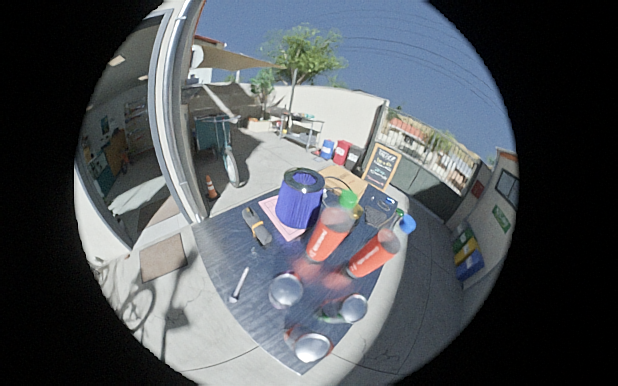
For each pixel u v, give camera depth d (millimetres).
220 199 1467
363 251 227
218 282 194
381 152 1884
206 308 465
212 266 220
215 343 235
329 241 216
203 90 2891
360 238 365
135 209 785
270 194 484
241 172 2061
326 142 2965
